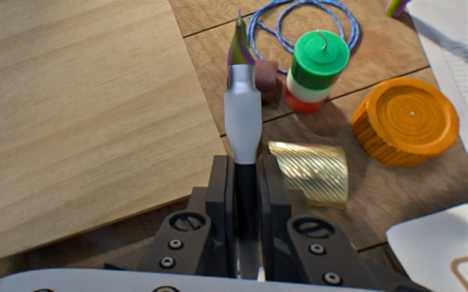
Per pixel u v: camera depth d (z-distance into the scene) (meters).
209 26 0.582
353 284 0.064
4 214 0.418
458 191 0.411
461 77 0.469
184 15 0.602
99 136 0.441
